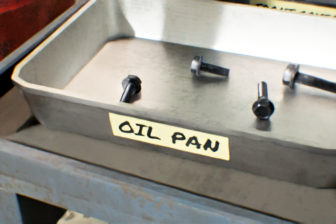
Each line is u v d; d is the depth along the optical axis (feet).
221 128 1.481
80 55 1.972
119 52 2.041
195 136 1.547
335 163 1.447
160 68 1.954
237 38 1.993
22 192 1.637
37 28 3.120
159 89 1.863
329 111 1.740
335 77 1.870
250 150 1.510
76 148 1.685
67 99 1.621
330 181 1.492
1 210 1.732
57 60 1.870
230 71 1.922
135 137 1.636
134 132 1.624
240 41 1.993
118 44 2.082
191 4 2.008
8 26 3.016
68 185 1.542
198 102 1.802
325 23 1.870
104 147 1.683
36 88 1.645
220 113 1.756
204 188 1.540
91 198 1.530
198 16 2.015
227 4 1.968
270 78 1.882
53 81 1.858
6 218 1.741
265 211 1.470
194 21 2.026
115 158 1.645
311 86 1.802
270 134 1.449
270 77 1.886
